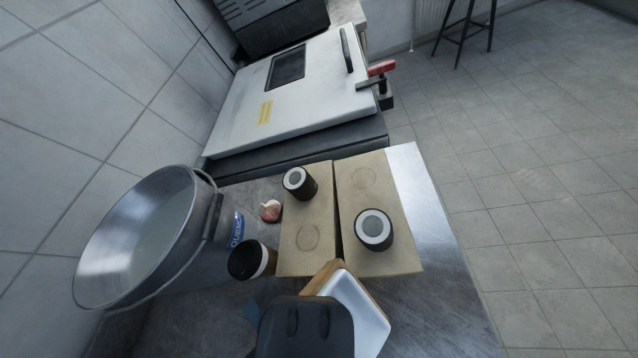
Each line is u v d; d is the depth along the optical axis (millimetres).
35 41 369
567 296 800
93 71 442
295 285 360
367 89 508
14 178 317
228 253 350
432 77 1730
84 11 450
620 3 1406
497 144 1223
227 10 838
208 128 730
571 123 1141
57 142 369
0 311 283
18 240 309
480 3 1693
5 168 311
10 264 298
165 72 611
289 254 329
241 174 574
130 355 394
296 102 591
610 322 731
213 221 299
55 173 359
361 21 852
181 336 382
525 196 1030
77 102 406
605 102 1138
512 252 930
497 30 1763
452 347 252
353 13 928
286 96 630
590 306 766
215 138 644
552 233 917
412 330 273
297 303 91
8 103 326
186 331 384
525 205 1009
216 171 599
